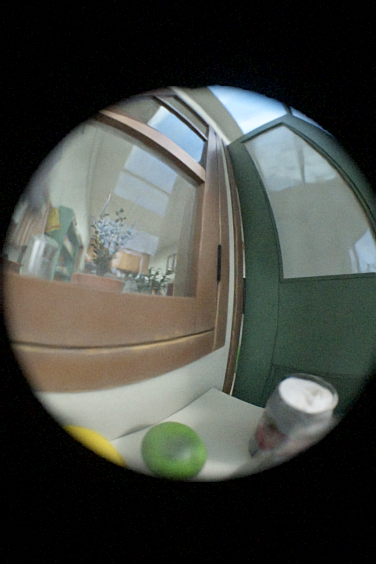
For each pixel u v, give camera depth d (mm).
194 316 157
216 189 228
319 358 131
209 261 187
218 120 436
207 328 177
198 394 165
